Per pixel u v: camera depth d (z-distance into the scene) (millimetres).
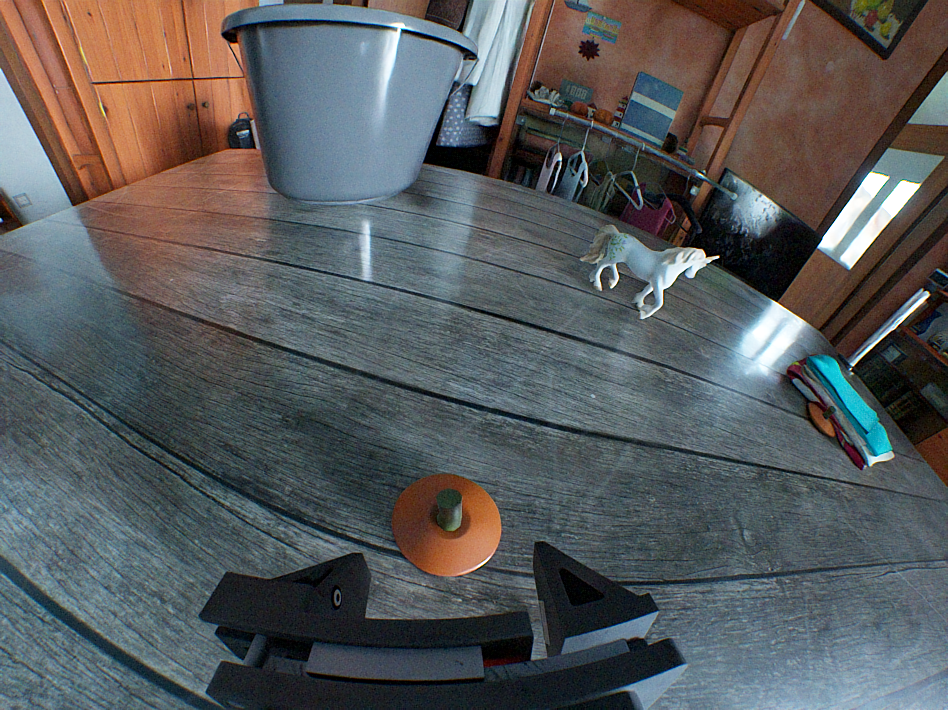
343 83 241
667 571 142
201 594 89
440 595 121
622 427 215
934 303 987
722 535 162
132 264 221
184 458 128
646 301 368
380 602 113
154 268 225
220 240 278
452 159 3822
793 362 400
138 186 373
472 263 328
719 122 821
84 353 142
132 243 246
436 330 244
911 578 137
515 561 139
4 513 67
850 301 1358
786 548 156
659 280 293
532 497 167
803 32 585
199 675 67
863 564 147
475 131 992
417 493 146
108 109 497
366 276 275
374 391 194
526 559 141
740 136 961
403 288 273
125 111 548
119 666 57
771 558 150
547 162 1078
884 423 369
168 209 318
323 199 360
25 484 79
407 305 258
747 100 669
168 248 252
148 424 131
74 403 118
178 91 686
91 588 69
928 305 1047
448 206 438
